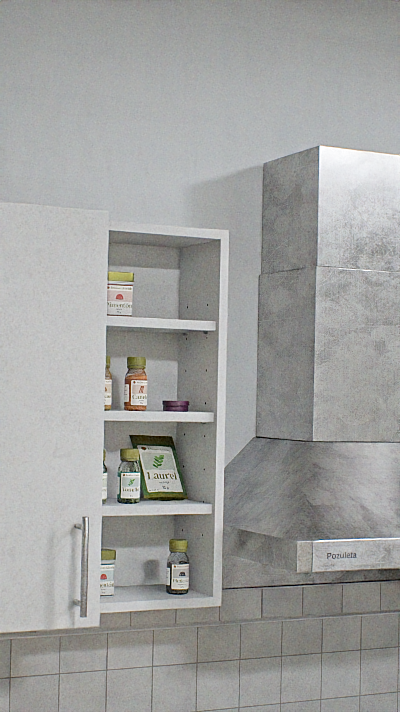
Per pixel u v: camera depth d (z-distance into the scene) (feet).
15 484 7.024
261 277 8.909
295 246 8.534
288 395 8.520
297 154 8.550
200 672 8.670
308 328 8.316
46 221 7.129
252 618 8.852
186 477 8.419
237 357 8.869
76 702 8.279
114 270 8.408
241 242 8.899
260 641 8.876
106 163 8.467
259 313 8.918
